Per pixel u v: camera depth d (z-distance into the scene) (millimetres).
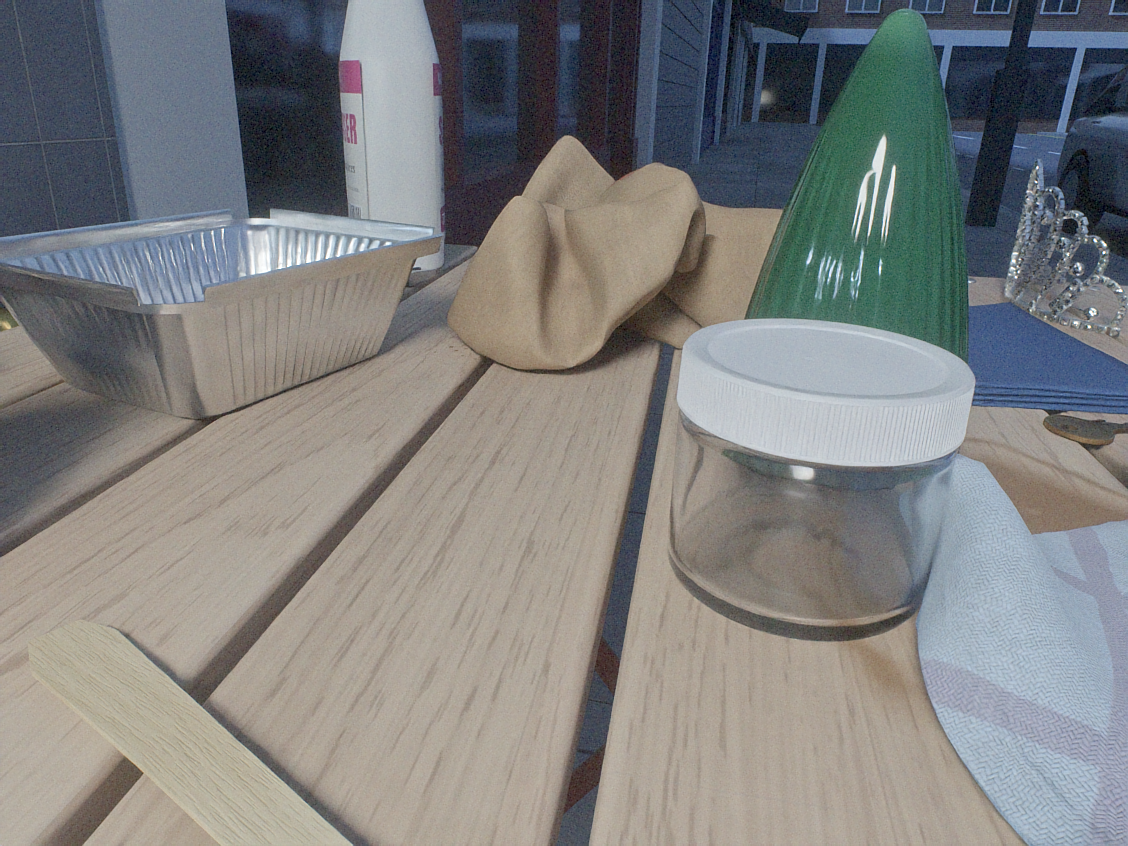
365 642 168
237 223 387
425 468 247
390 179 480
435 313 420
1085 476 255
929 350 183
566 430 278
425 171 486
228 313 258
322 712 149
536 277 313
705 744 144
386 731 145
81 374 289
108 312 253
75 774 134
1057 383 317
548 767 138
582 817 1001
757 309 245
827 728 149
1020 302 466
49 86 939
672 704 154
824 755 143
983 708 142
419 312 421
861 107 219
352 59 463
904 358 179
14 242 301
